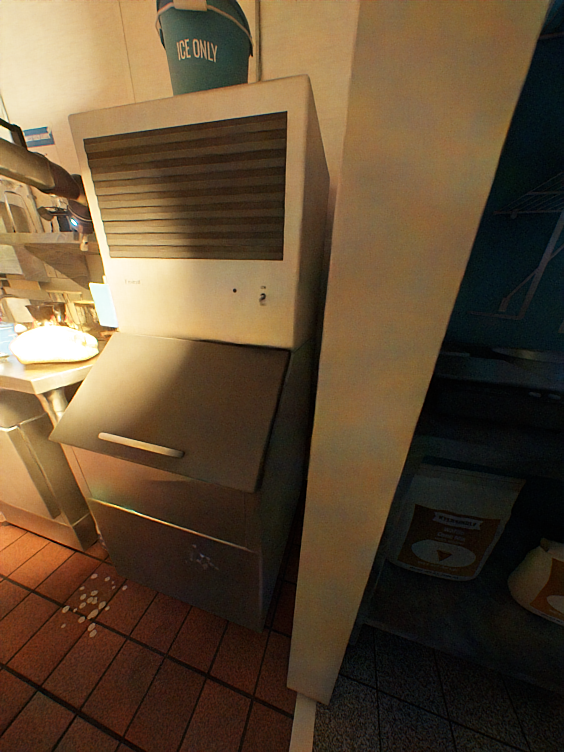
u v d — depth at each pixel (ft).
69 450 2.028
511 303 2.538
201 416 1.776
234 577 2.097
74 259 3.639
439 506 2.208
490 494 2.171
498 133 0.582
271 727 2.064
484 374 1.586
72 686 2.222
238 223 1.703
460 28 0.537
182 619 2.711
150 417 1.841
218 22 1.556
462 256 0.690
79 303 3.010
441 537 2.272
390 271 0.752
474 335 2.742
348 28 2.107
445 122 0.598
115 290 2.213
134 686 2.239
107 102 2.842
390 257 0.738
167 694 2.205
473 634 2.134
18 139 1.706
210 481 1.565
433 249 0.702
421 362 0.831
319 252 2.479
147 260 2.009
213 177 1.634
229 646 2.523
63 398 2.118
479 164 0.610
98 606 2.783
